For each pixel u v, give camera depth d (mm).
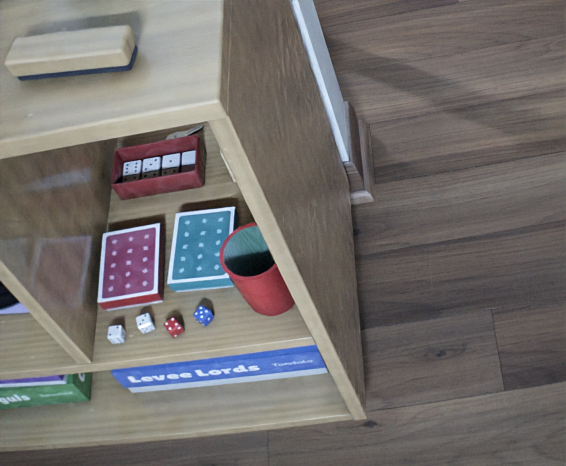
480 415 1196
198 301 1052
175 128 1242
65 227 1029
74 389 1211
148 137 1242
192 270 1053
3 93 757
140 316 1036
